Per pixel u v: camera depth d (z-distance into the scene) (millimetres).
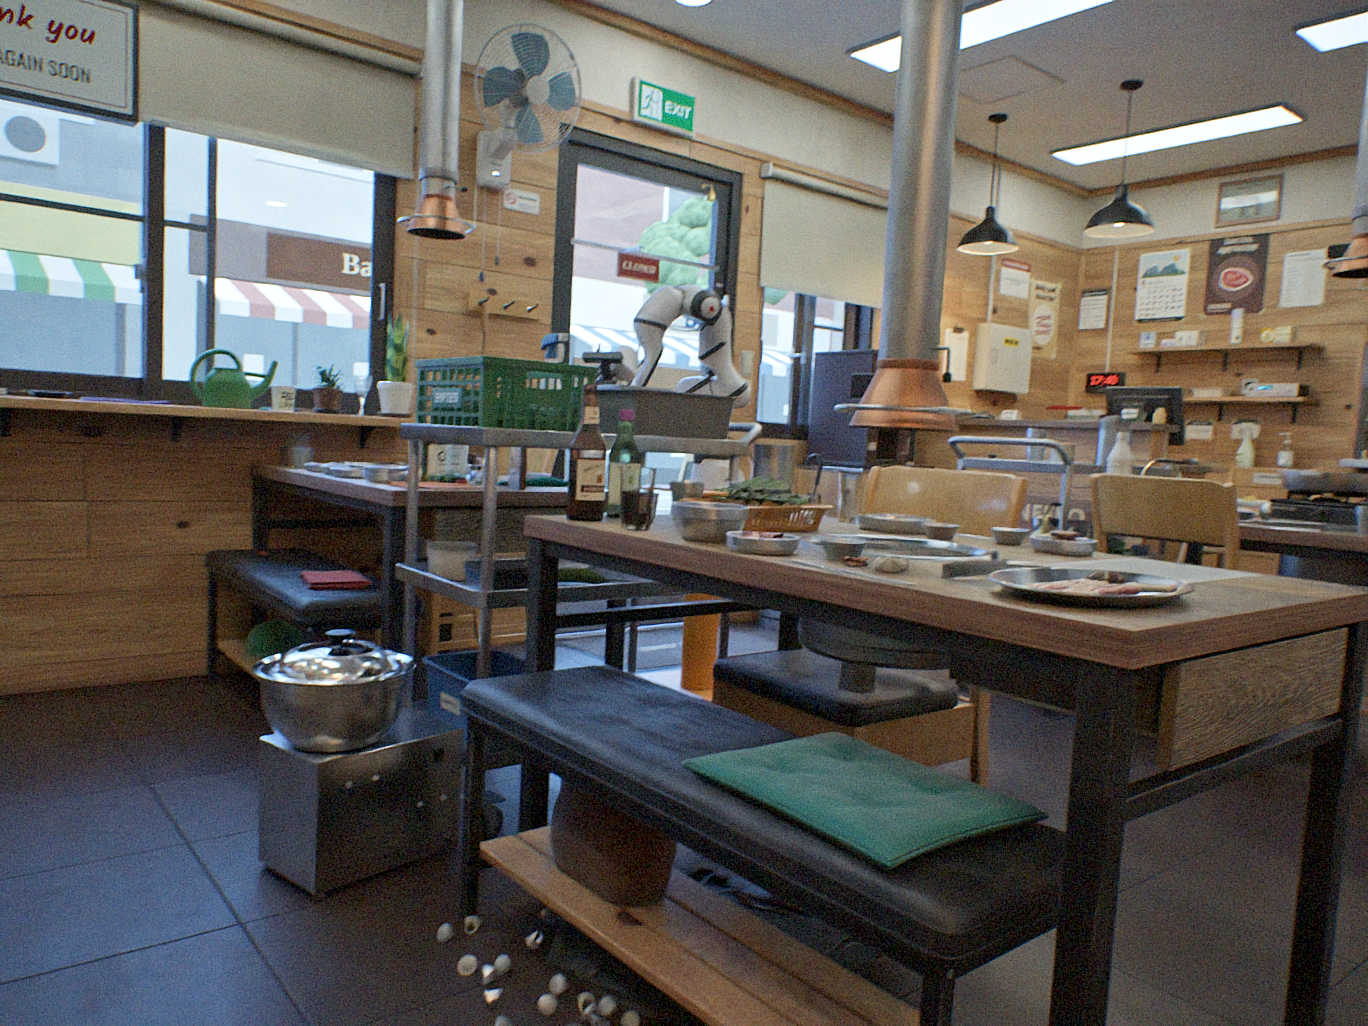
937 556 1648
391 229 3627
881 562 1329
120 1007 1475
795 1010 1323
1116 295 6266
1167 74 4402
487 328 3815
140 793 2297
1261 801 2652
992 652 1125
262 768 1929
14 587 2995
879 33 4129
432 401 2204
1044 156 5704
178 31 3108
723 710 1650
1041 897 1066
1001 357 5846
